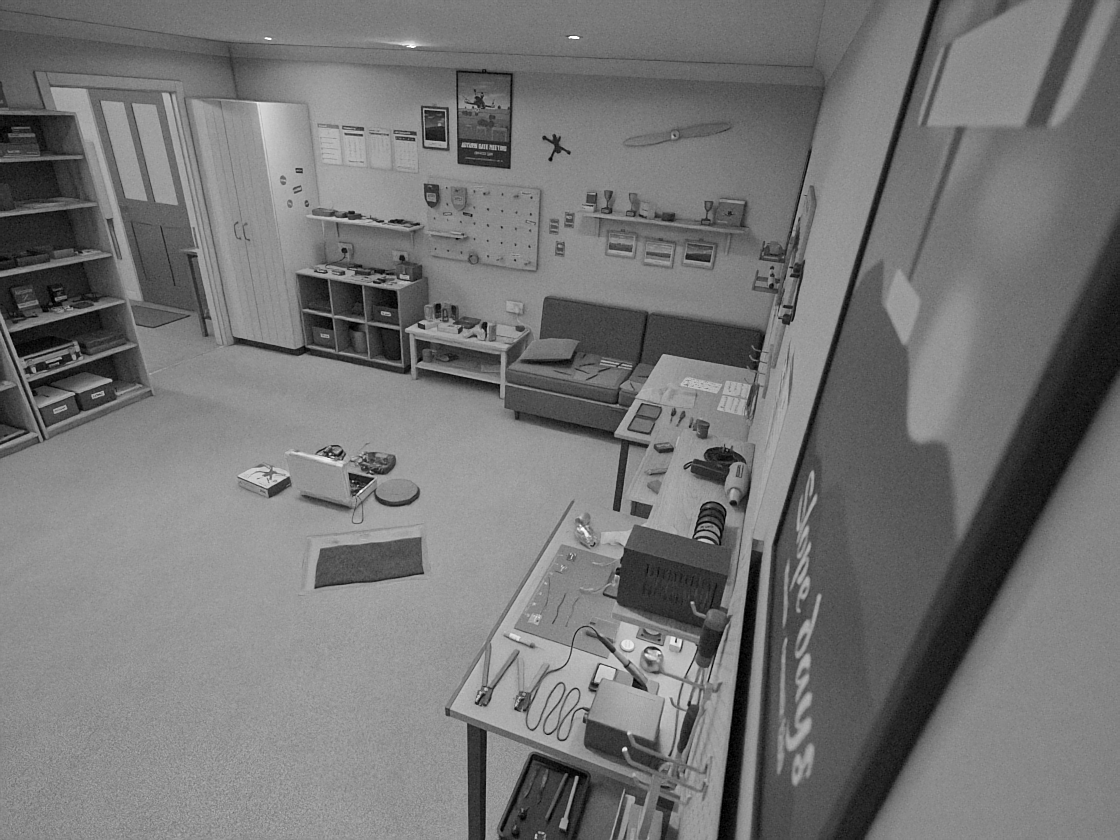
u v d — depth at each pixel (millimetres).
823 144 1995
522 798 2097
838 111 1549
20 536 3134
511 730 1459
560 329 4861
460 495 3695
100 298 4258
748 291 4394
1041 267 175
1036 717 139
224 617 2737
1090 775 118
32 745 2163
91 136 5845
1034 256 182
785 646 467
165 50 4483
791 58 3260
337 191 5189
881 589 257
